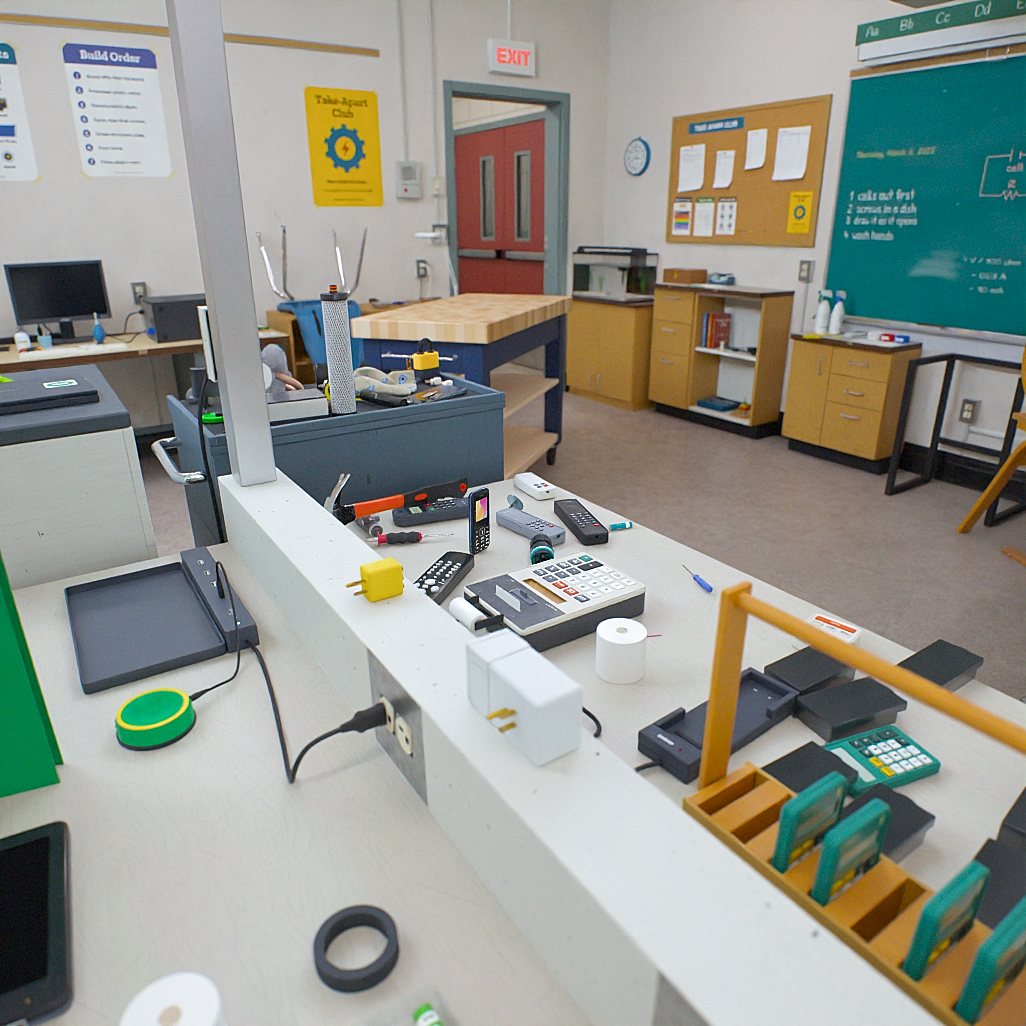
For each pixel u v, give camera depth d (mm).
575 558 1103
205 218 1031
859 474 3951
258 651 932
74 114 3604
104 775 730
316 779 727
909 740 752
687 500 3596
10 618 677
